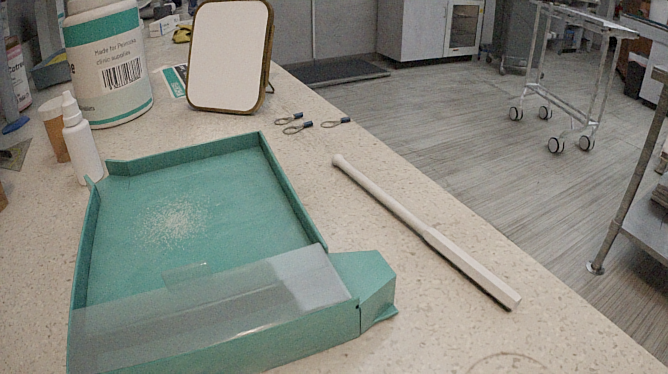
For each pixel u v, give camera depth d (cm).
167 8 108.8
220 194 25.7
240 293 16.4
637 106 345.8
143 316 14.5
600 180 211.0
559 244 161.2
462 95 319.2
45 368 13.5
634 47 394.1
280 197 25.8
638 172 119.5
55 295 18.1
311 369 17.1
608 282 140.5
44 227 23.3
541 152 237.1
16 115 40.1
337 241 25.3
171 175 27.5
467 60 423.6
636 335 116.2
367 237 25.8
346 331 18.1
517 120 280.1
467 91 329.3
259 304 16.0
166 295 15.7
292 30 333.8
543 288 22.2
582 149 244.7
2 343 13.4
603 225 173.5
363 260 19.9
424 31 361.1
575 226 172.5
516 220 175.5
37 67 56.1
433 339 19.0
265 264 18.1
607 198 194.5
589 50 567.9
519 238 164.4
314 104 45.7
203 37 41.3
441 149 232.6
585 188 202.4
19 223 23.1
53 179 29.3
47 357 14.1
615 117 308.1
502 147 239.6
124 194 24.9
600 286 138.8
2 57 34.2
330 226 26.6
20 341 14.2
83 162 27.5
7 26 51.8
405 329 19.6
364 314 18.2
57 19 67.2
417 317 20.3
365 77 338.0
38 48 72.8
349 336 18.5
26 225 23.1
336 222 27.0
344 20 357.7
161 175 27.4
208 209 24.2
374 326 19.6
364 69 351.9
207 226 22.7
